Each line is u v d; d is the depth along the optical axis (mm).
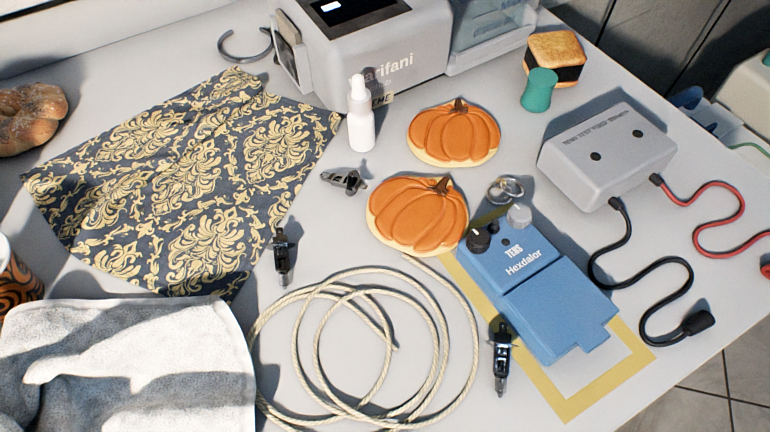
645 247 422
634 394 356
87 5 536
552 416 348
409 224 425
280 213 443
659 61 1418
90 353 326
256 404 351
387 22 445
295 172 468
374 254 421
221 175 468
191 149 482
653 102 517
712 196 450
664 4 1203
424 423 342
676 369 365
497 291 377
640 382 360
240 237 430
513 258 388
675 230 431
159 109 516
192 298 395
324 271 413
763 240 424
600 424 345
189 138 483
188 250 421
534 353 369
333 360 371
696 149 481
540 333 354
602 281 405
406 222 426
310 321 389
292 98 526
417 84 531
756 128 1021
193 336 358
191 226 436
